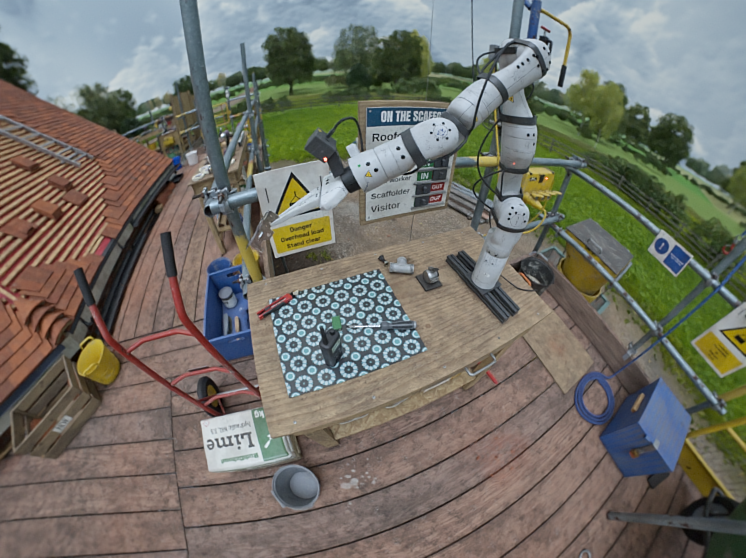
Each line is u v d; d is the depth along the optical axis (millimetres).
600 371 1304
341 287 849
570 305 1674
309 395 584
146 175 2708
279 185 725
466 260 921
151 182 2719
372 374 636
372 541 720
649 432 648
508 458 1003
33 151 1110
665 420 658
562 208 8361
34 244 933
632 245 6823
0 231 671
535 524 685
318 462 1027
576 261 1634
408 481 965
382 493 918
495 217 648
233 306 1689
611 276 1266
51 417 583
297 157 10594
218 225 2070
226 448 831
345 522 794
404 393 598
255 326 724
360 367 647
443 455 1062
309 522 776
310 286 851
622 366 1195
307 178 750
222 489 822
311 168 732
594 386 1230
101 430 816
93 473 610
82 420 782
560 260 1960
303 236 893
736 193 27219
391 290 845
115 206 1956
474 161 968
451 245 1026
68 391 716
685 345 3489
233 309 1687
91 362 1036
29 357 647
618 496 650
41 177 1144
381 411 1065
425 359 669
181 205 2910
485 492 880
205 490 791
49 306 853
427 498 890
